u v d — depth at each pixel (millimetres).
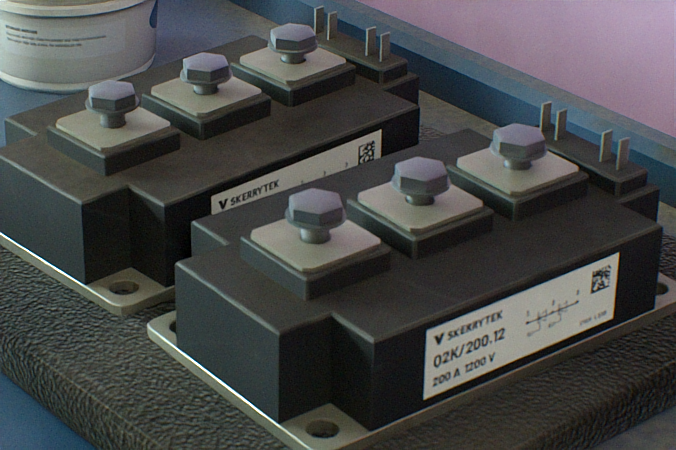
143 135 424
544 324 384
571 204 404
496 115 524
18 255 436
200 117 434
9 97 545
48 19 533
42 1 530
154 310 413
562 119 422
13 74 548
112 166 419
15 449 387
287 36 455
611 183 408
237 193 420
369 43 468
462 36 657
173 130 428
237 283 375
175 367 392
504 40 640
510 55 640
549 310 384
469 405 378
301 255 373
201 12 604
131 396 382
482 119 529
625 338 401
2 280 426
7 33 542
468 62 531
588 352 396
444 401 375
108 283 418
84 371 390
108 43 541
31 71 544
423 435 369
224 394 382
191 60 442
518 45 635
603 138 411
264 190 426
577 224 396
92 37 538
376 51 471
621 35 596
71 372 390
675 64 581
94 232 413
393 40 551
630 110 602
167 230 410
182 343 391
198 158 426
